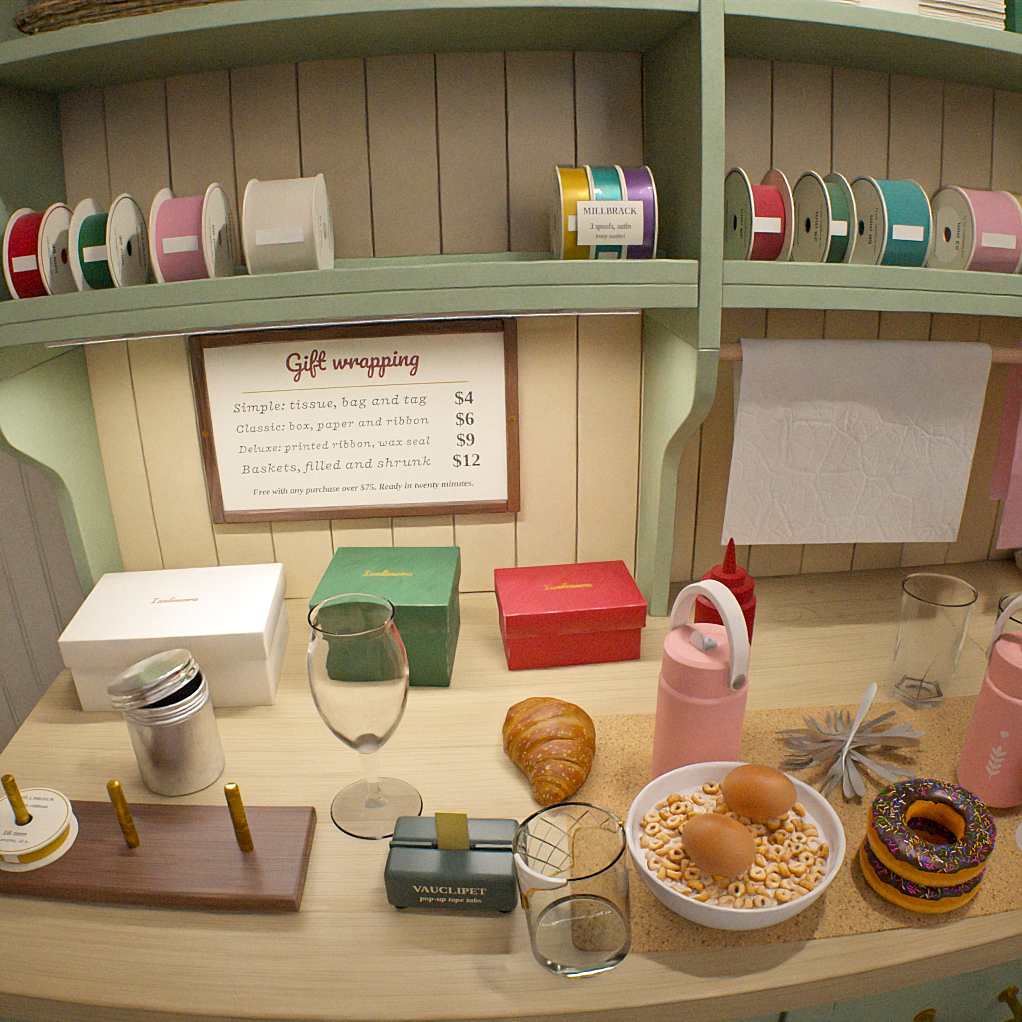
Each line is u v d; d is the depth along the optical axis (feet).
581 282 2.374
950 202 2.525
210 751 2.358
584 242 2.389
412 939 1.841
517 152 2.926
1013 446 2.910
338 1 2.043
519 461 3.320
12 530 3.398
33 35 1.998
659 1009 1.656
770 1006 1.686
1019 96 2.873
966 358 2.663
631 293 2.392
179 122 2.804
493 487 3.378
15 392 2.536
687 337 2.561
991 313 2.453
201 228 2.341
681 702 2.096
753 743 2.507
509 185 2.971
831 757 2.409
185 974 1.704
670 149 2.578
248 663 2.718
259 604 2.847
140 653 2.644
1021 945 1.704
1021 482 2.846
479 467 3.345
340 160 2.901
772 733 2.549
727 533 2.843
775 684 2.827
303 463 3.300
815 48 2.502
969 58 2.332
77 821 2.092
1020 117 2.906
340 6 2.049
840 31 2.191
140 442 3.254
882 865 1.841
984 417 3.393
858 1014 1.892
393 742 2.595
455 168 2.937
